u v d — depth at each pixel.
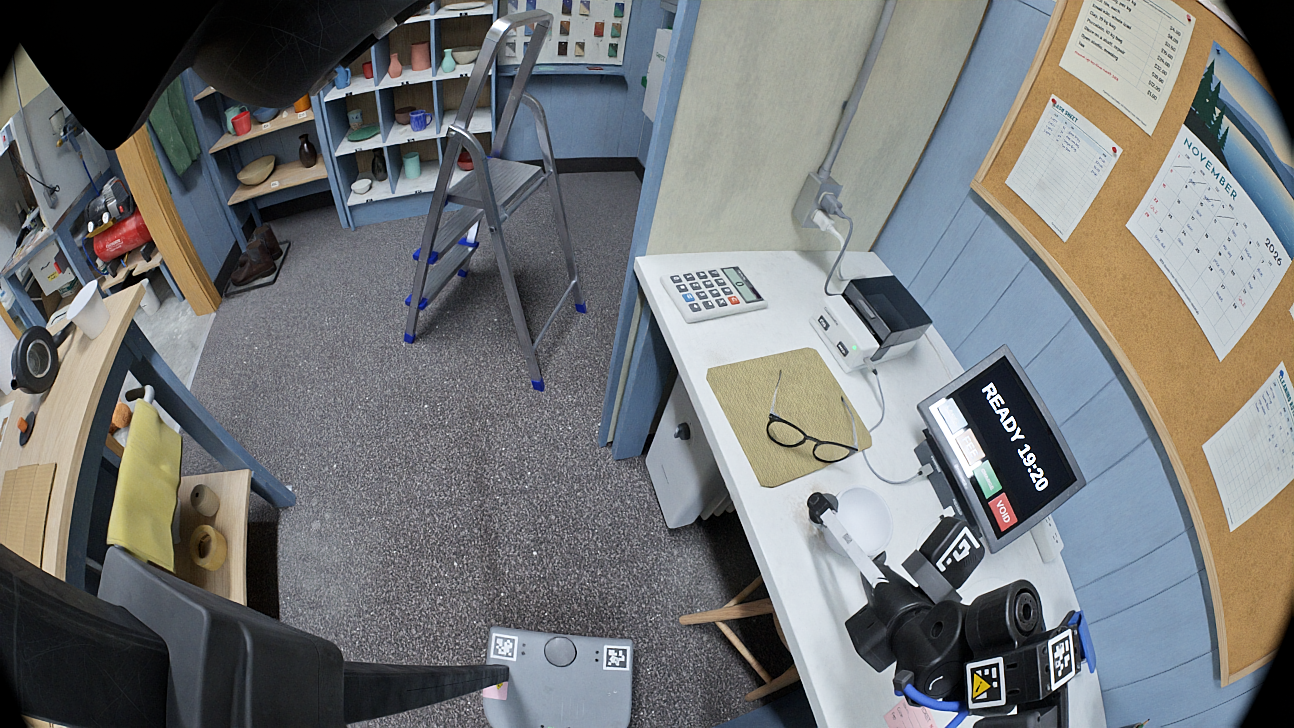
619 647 0.903
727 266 0.799
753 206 0.775
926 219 0.804
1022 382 0.500
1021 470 0.464
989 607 0.175
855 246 0.947
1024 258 0.588
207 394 1.205
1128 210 0.337
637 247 0.781
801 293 0.815
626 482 1.335
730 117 0.607
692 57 0.509
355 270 1.707
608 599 1.113
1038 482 0.442
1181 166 0.203
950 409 0.557
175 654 0.059
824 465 0.584
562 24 1.637
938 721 0.363
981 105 0.570
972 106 0.592
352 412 1.311
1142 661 0.264
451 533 1.149
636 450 1.357
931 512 0.562
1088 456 0.488
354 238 1.837
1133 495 0.381
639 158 2.414
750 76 0.550
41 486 0.172
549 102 2.003
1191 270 0.239
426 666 0.376
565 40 1.723
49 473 0.191
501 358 1.541
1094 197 0.397
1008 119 0.512
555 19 1.614
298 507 1.077
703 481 0.917
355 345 1.472
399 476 1.218
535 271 1.837
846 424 0.634
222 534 0.732
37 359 0.229
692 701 0.961
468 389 1.444
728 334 0.714
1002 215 0.599
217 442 0.737
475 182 1.110
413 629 0.962
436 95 1.504
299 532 1.033
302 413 1.266
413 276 1.727
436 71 1.442
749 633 1.095
